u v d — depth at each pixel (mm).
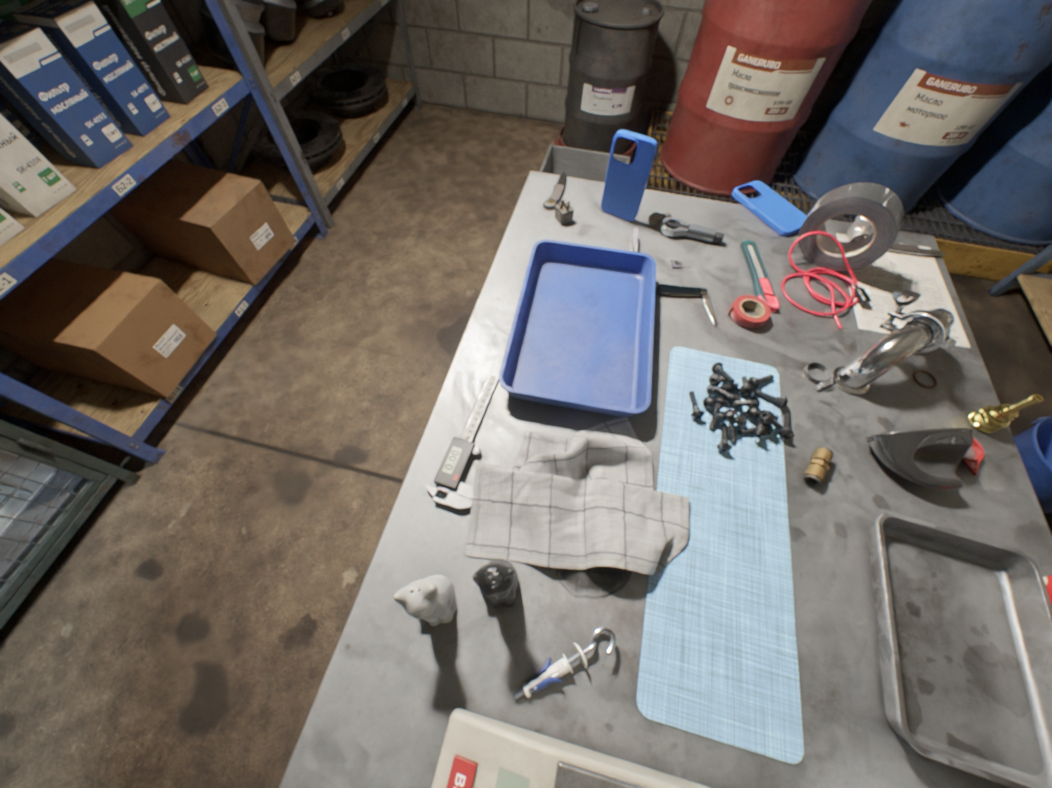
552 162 2066
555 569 472
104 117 1116
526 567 473
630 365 613
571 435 558
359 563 1263
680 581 467
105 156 1141
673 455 544
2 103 1101
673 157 1999
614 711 407
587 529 479
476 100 2574
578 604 454
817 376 613
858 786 382
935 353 639
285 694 1096
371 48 2470
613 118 1983
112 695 1089
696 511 507
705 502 513
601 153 1976
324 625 1178
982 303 1857
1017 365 1685
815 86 1613
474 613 448
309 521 1324
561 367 609
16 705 1075
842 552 487
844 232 781
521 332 637
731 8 1488
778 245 760
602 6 1808
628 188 736
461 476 514
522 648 433
